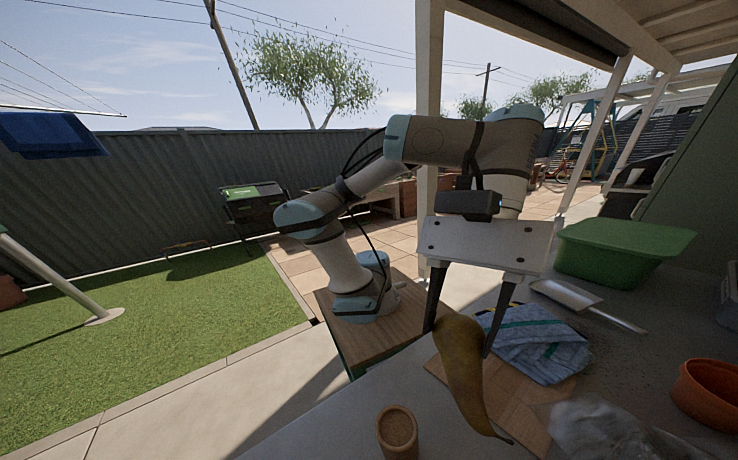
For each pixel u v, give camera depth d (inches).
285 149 115.68
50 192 79.69
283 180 122.42
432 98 42.00
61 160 78.16
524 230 7.61
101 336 59.03
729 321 15.80
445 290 66.97
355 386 14.14
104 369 48.90
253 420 36.95
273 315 61.93
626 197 66.91
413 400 13.08
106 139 81.42
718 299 18.19
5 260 80.86
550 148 279.39
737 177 24.01
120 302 74.04
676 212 28.36
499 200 6.88
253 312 63.84
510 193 8.27
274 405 38.98
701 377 11.99
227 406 39.42
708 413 10.54
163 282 85.11
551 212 132.20
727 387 11.51
